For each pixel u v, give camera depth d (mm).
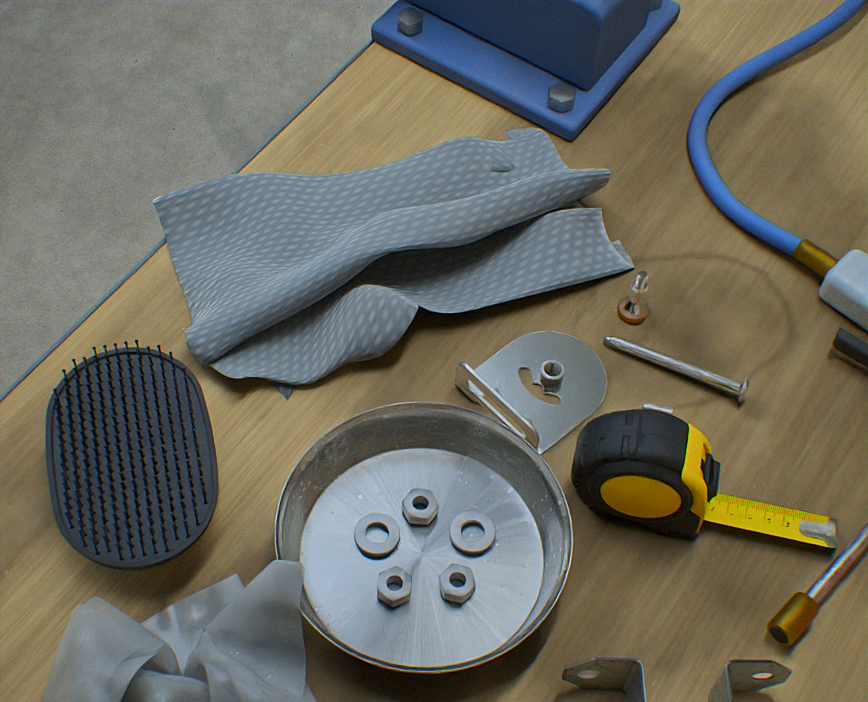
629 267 815
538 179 796
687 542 715
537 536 700
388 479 716
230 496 720
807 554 714
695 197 851
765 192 856
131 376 699
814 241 835
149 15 2225
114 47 2180
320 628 637
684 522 698
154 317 784
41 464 726
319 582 681
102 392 711
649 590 699
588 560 707
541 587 683
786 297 810
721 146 877
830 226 842
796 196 855
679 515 692
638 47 906
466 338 783
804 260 810
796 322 799
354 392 760
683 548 713
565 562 662
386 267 805
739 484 736
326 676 666
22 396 750
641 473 667
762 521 714
